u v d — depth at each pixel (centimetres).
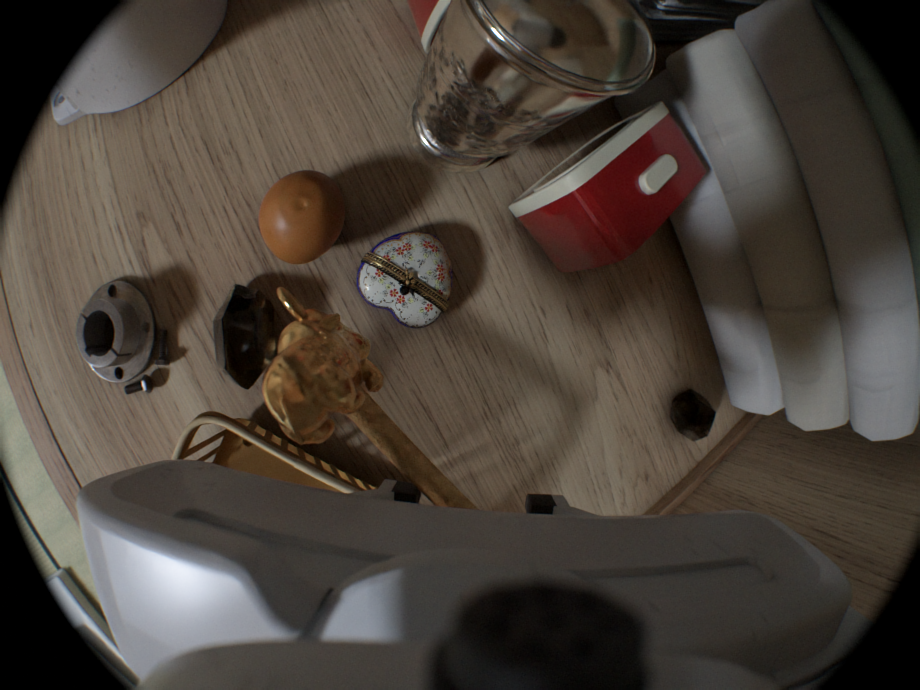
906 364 17.2
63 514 73.7
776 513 26.8
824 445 29.1
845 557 18.5
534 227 27.7
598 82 14.2
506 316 30.0
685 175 24.3
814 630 5.3
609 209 22.5
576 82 14.2
